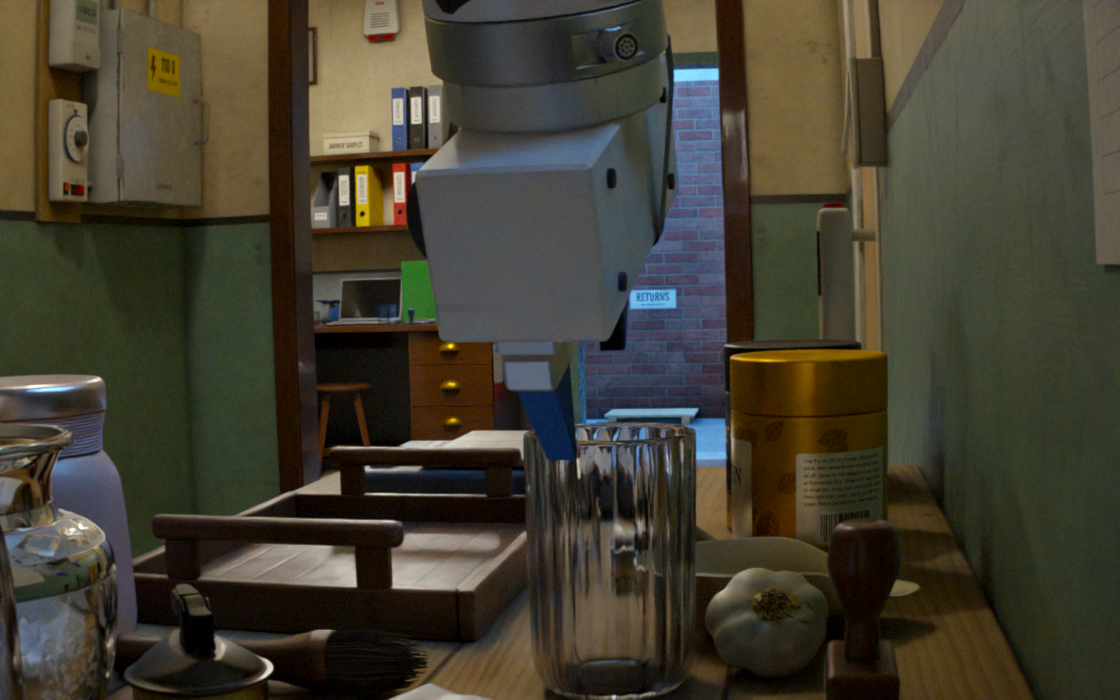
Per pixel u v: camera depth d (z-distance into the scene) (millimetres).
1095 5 357
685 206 8835
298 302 3279
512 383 417
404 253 7268
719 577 562
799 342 844
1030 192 506
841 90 2985
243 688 458
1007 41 540
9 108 2506
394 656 512
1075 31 396
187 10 3276
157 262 3167
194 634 455
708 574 565
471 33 405
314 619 610
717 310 8838
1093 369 395
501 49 403
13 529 405
